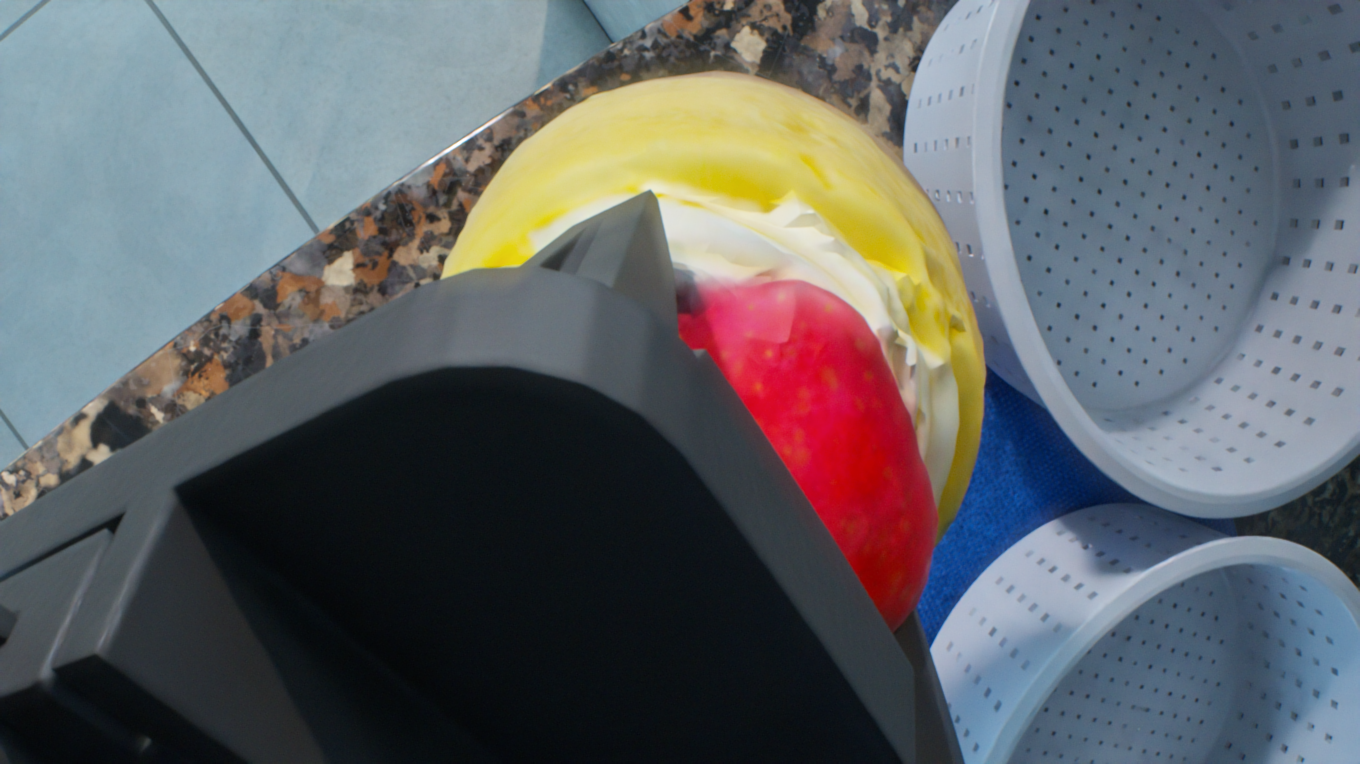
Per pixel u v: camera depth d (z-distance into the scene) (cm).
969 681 22.4
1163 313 21.5
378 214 22.3
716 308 10.9
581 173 12.1
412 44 102.4
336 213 108.8
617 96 13.5
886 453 10.5
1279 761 22.8
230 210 108.8
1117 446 19.1
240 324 23.2
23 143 106.2
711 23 20.6
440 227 22.4
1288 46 18.0
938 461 12.0
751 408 10.6
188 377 23.7
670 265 9.9
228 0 100.9
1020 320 16.9
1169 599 24.0
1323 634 20.3
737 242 11.0
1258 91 19.5
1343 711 20.5
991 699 21.2
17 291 112.0
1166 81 19.6
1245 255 20.8
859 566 10.8
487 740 5.0
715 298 10.9
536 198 12.4
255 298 23.0
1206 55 19.3
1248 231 20.6
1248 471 18.3
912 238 11.4
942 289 12.1
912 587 11.3
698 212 11.2
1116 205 20.8
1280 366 19.8
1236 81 19.5
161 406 23.9
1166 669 24.7
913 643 14.2
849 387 10.3
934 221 13.0
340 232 22.5
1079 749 25.6
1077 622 19.7
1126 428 21.3
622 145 12.0
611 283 8.0
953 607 25.0
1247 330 21.2
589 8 100.5
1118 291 21.4
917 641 14.2
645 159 11.8
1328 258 19.0
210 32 102.1
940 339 11.5
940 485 12.2
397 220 22.4
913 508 10.9
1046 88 20.0
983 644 22.5
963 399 12.2
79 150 106.6
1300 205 19.6
